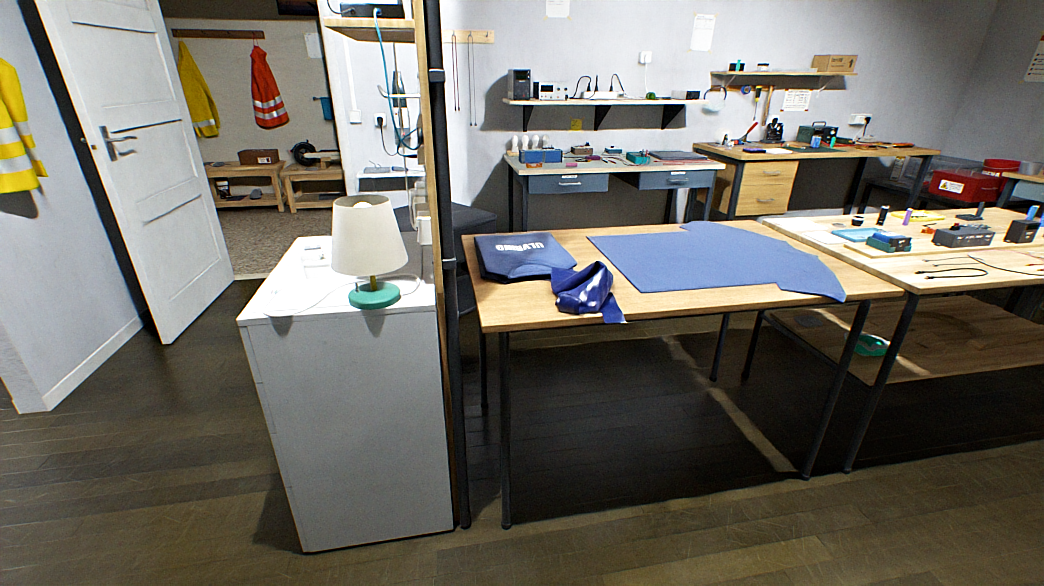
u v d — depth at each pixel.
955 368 1.685
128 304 2.542
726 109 3.383
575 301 1.159
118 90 2.200
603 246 1.626
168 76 2.592
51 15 1.829
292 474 1.268
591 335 2.587
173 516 1.522
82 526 1.486
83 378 2.179
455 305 1.157
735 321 2.745
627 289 1.318
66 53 1.890
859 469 1.725
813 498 1.606
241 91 4.557
